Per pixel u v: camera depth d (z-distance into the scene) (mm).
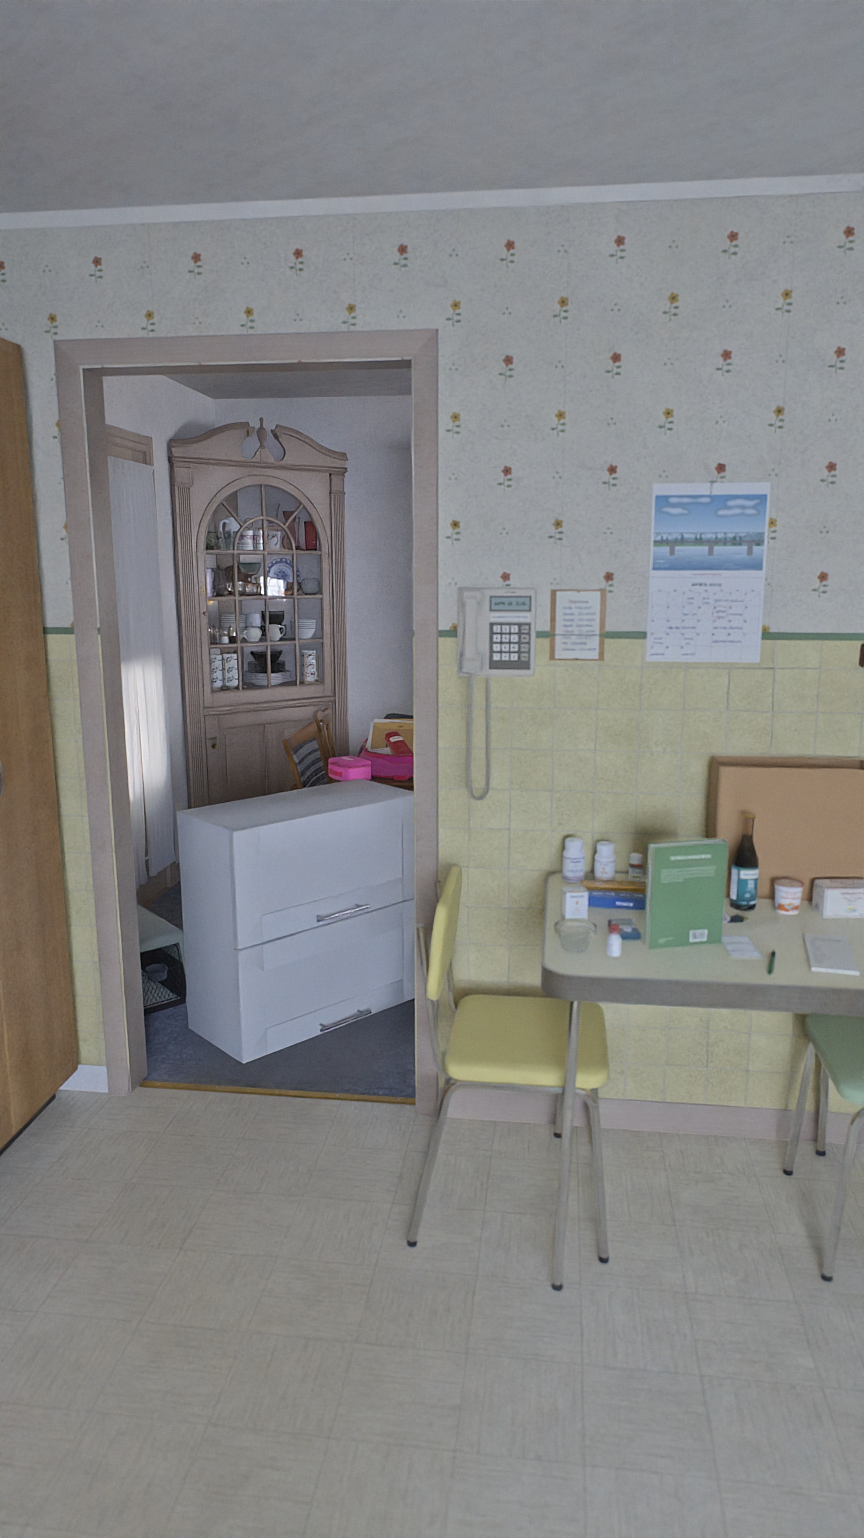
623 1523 1659
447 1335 2063
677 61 1768
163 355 2547
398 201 2410
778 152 2160
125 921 2935
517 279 2418
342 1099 2971
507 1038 2353
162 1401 1901
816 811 2388
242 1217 2437
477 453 2511
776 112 1969
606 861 2563
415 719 2659
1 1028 2505
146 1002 3613
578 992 2003
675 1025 2747
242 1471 1754
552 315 2424
